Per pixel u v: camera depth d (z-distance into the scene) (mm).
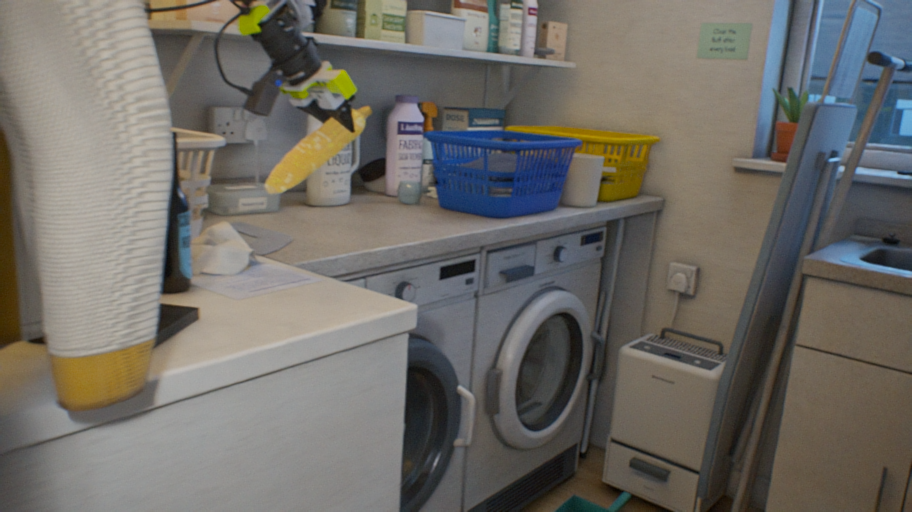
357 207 1887
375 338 1055
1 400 723
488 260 1853
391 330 1077
